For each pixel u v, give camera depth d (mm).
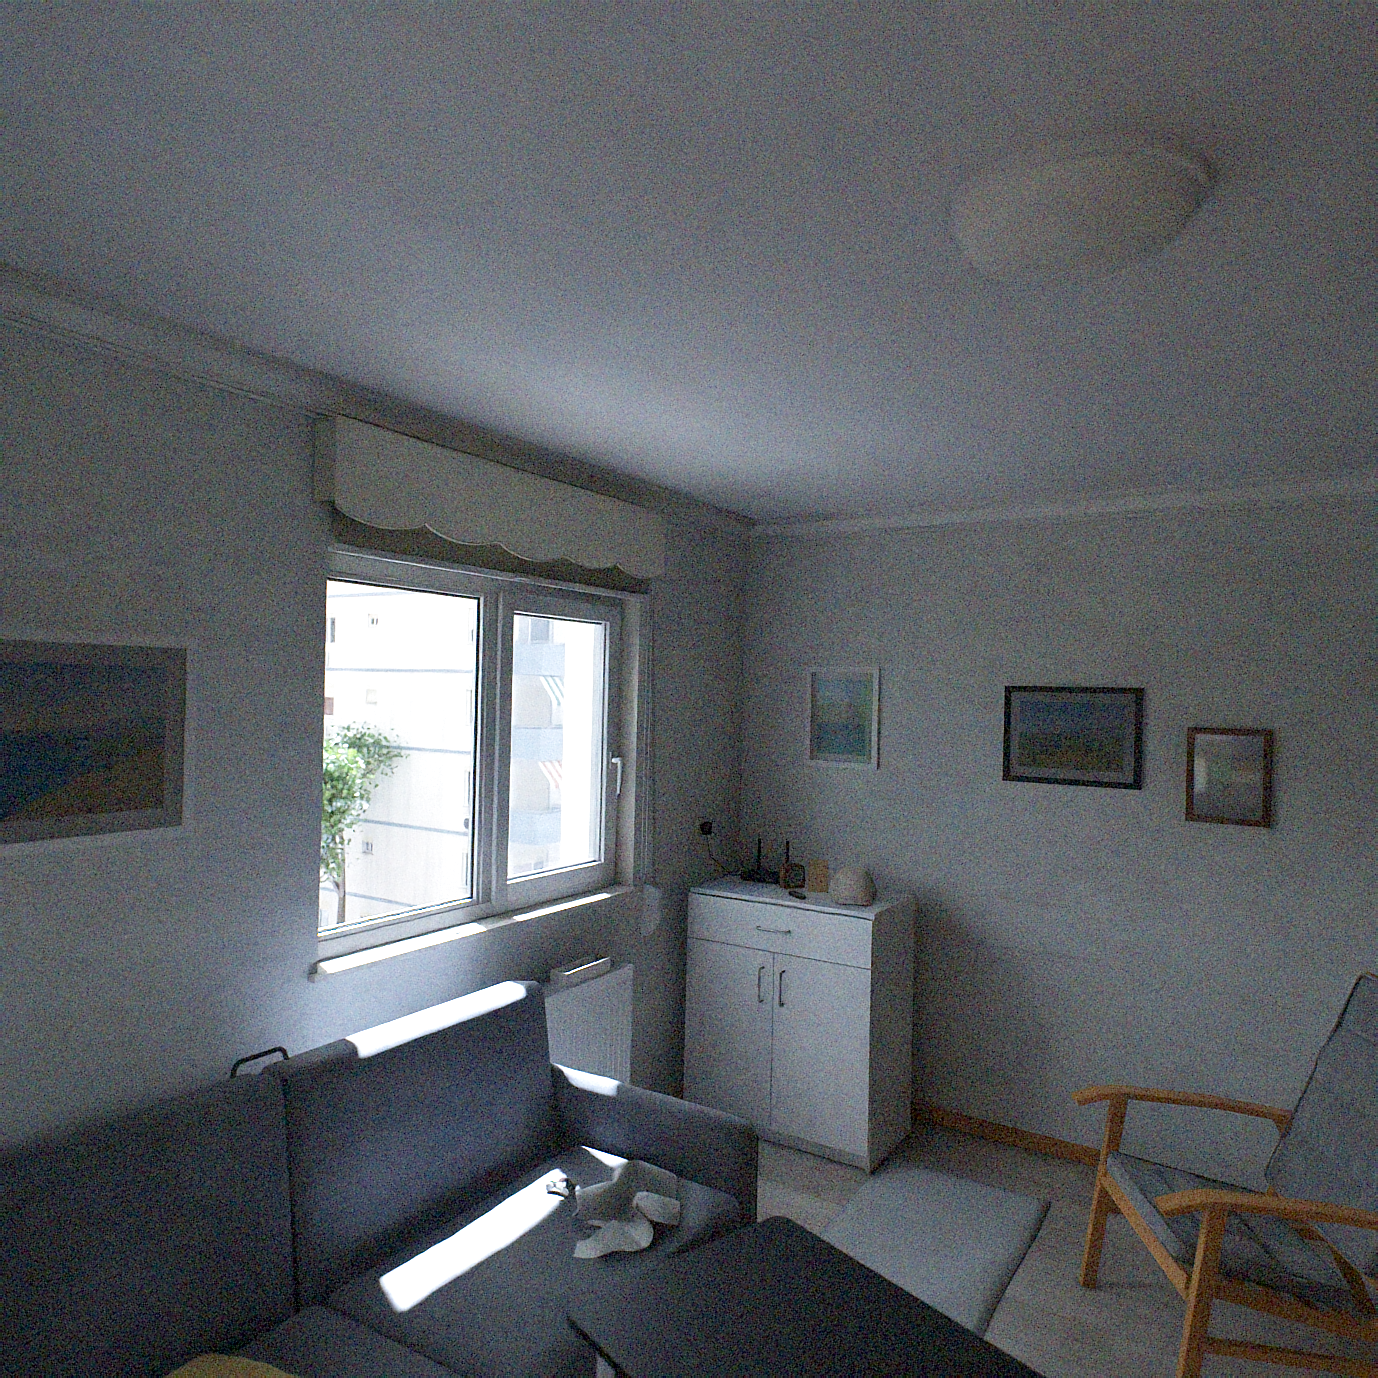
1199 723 3663
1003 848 4026
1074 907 3883
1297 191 1566
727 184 1564
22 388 2068
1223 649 3625
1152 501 3718
